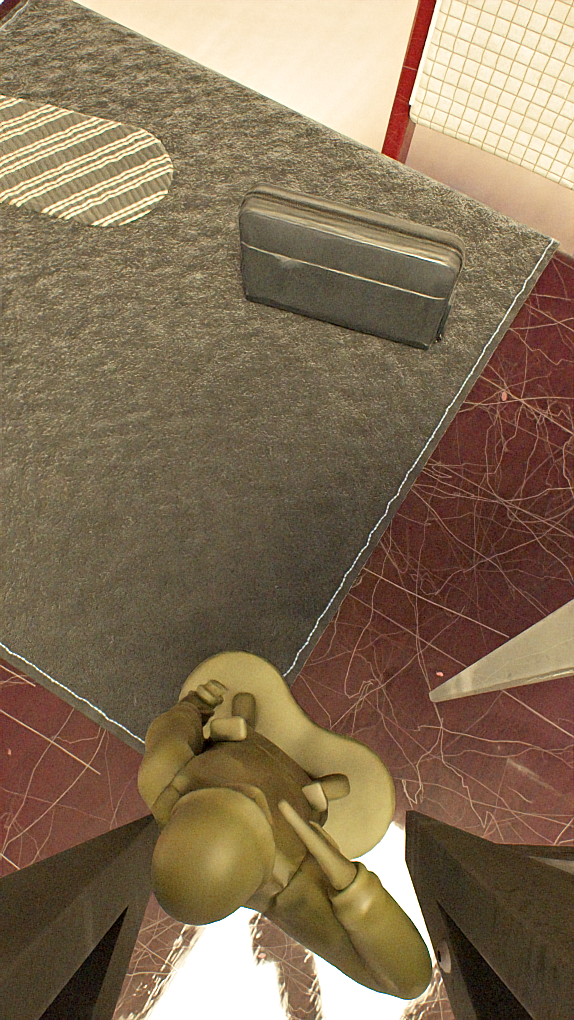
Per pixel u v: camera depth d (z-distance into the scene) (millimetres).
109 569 449
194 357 498
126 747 419
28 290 514
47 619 438
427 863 119
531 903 88
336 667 436
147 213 537
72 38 593
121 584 446
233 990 380
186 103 572
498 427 489
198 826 96
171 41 1381
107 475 469
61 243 527
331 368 497
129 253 525
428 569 456
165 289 516
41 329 503
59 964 87
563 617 139
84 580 446
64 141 553
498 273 525
